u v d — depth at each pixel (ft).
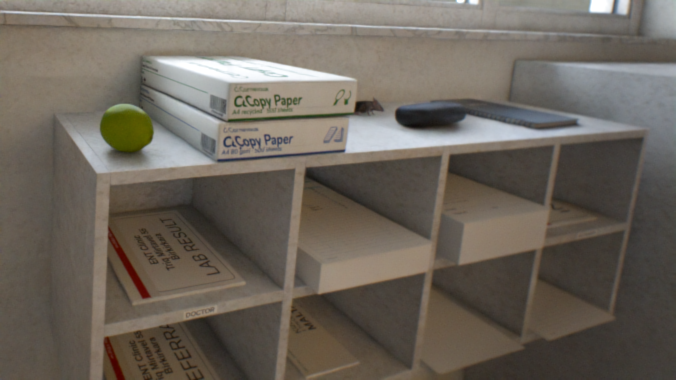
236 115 1.895
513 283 2.873
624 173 3.066
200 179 2.901
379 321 2.724
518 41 3.930
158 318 1.915
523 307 2.821
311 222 2.494
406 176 2.550
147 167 1.814
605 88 3.375
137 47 2.769
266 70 2.274
